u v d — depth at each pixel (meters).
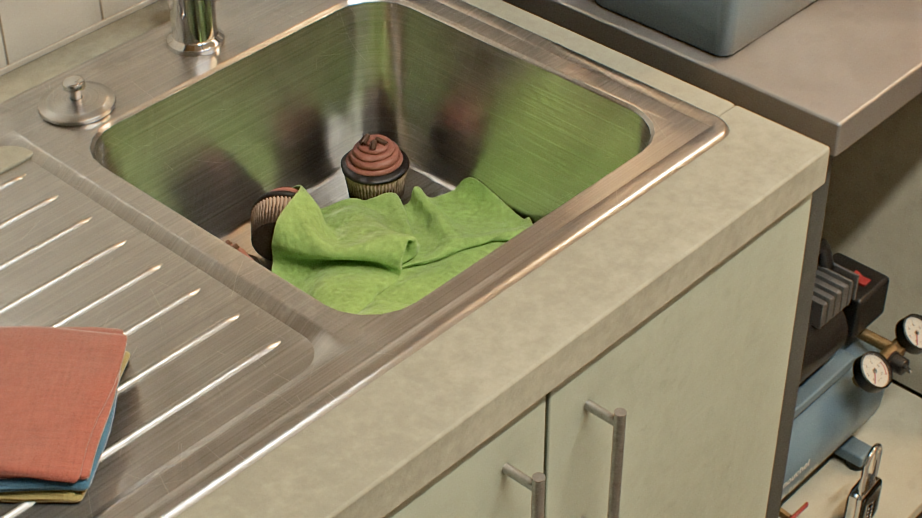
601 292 1.295
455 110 1.653
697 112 1.480
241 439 1.172
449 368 1.230
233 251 1.337
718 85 1.549
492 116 1.620
